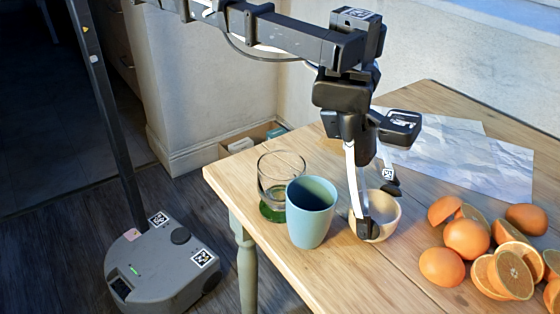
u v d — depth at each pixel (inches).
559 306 21.58
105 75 39.92
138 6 55.46
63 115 90.03
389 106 41.03
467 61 42.74
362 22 16.31
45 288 54.30
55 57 115.31
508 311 22.51
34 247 59.87
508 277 21.49
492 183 31.44
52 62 112.53
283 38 17.35
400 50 49.78
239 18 18.59
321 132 36.81
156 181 72.60
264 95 77.07
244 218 27.95
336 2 56.32
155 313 48.21
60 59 114.28
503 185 31.28
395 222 24.33
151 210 66.65
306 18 63.23
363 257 25.33
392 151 34.50
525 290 21.48
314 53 16.53
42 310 51.69
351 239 26.50
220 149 73.32
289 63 71.80
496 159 34.02
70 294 53.65
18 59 113.61
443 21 43.47
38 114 90.12
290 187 24.68
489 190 30.74
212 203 68.34
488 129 37.93
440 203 26.32
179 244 53.32
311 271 24.37
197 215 65.98
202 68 65.11
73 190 70.04
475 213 27.09
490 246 26.31
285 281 56.09
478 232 24.30
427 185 31.13
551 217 28.62
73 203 67.55
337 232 26.97
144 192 70.16
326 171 32.22
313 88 18.00
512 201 29.72
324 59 16.31
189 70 63.81
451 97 42.94
